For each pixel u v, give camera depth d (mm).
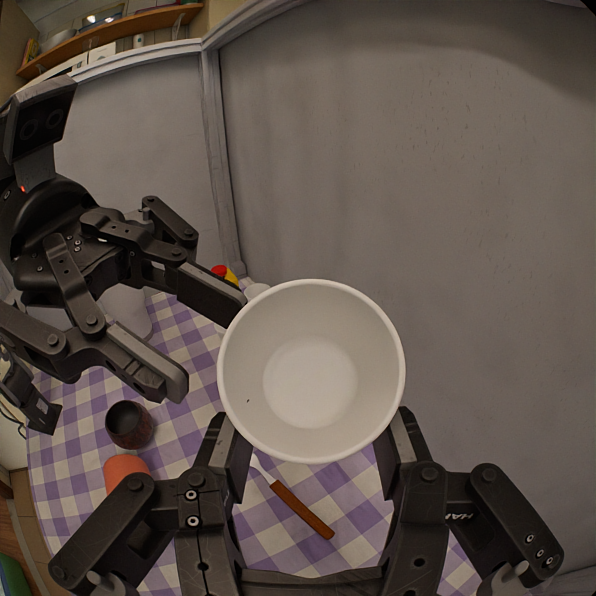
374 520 315
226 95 518
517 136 137
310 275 508
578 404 140
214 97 530
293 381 141
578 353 140
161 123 533
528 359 196
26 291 101
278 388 140
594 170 83
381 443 91
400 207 283
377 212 316
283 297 105
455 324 267
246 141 528
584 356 134
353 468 387
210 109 538
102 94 408
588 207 104
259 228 638
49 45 337
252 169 556
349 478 374
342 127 301
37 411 380
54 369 94
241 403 99
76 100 378
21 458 817
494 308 220
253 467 393
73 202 132
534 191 147
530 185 148
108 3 423
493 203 185
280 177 465
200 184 676
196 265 144
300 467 394
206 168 659
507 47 87
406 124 227
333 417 132
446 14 107
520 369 207
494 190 179
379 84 225
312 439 106
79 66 455
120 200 579
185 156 614
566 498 128
